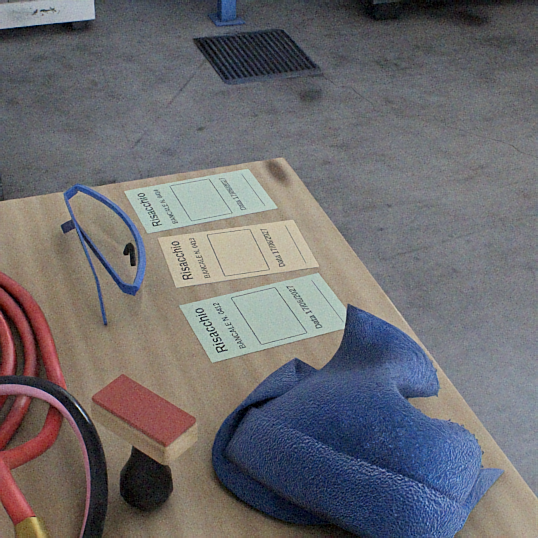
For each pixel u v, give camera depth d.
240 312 0.793
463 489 0.618
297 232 0.884
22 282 0.811
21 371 0.730
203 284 0.820
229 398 0.718
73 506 0.635
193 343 0.763
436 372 0.750
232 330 0.776
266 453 0.638
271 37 3.288
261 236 0.876
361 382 0.636
